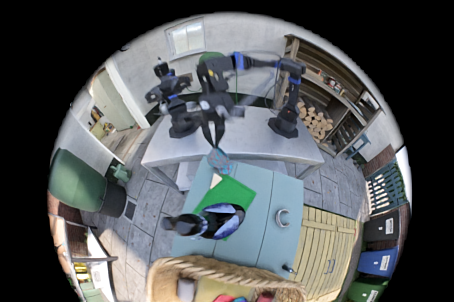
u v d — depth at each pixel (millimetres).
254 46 353
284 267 282
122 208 940
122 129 1605
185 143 472
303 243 670
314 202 995
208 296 235
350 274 582
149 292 131
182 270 285
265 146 462
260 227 344
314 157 454
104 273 431
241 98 1347
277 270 294
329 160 1202
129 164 1190
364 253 563
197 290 251
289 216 353
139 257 802
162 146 475
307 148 472
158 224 935
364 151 866
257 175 401
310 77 375
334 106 613
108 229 862
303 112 859
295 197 374
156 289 158
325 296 430
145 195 1030
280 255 311
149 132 1398
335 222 703
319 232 688
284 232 336
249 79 956
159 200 1012
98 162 638
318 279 541
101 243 762
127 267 729
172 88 142
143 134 1400
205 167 413
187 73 875
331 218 718
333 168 1157
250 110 567
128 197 1021
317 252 634
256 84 1016
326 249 631
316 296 469
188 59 598
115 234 855
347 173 1148
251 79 948
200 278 268
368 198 985
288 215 354
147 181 1085
